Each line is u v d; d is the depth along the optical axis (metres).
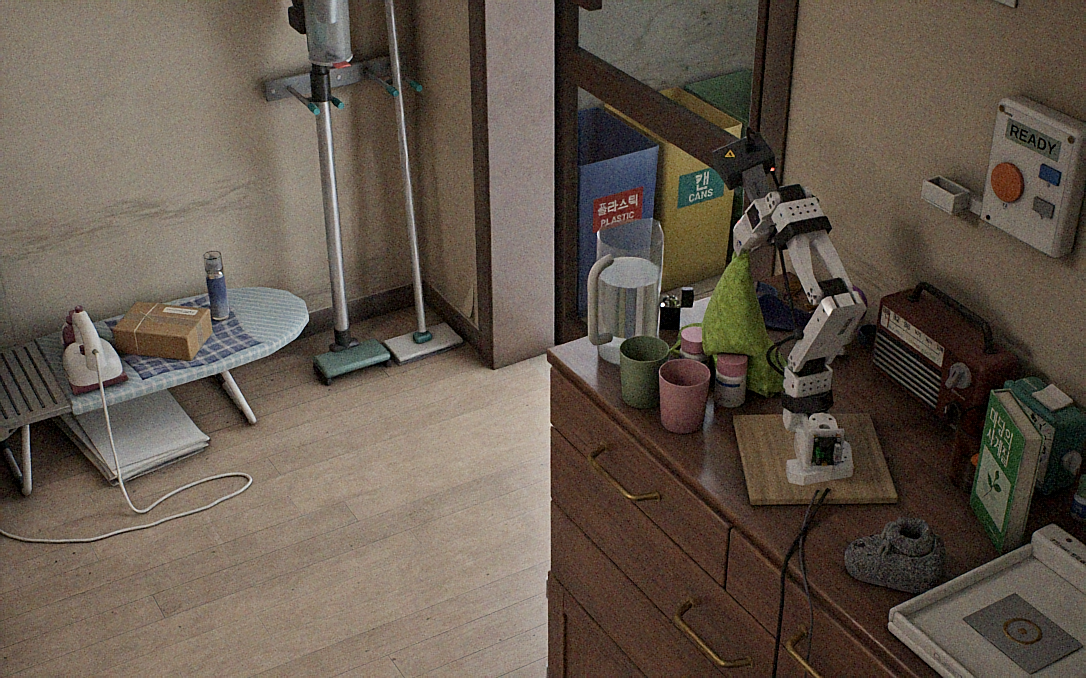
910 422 1.977
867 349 2.127
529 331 3.448
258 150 3.281
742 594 1.832
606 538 2.122
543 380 3.410
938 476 1.876
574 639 2.339
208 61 3.121
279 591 2.802
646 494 1.946
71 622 2.731
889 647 1.617
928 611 1.641
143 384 3.029
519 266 3.341
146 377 3.045
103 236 3.183
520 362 3.476
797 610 1.732
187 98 3.136
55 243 3.133
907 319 1.978
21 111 2.963
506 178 3.206
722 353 1.994
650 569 2.029
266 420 3.280
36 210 3.077
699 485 1.866
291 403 3.336
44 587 2.813
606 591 2.172
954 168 1.967
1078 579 1.658
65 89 2.989
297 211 3.406
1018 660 1.570
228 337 3.176
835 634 1.676
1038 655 1.576
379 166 3.464
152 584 2.820
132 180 3.158
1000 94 1.859
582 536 2.191
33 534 2.948
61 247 3.145
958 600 1.655
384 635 2.699
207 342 3.160
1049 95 1.791
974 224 1.964
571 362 2.106
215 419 3.285
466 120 3.225
